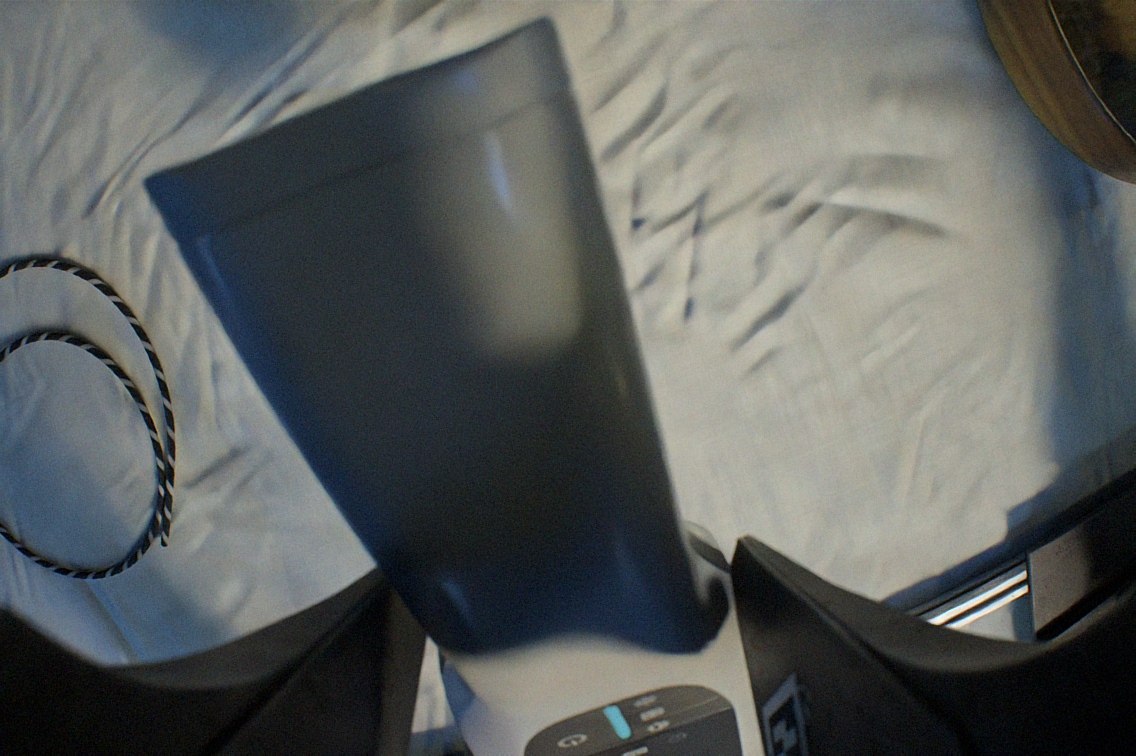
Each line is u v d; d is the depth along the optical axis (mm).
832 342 422
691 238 409
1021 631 468
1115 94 379
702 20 385
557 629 111
